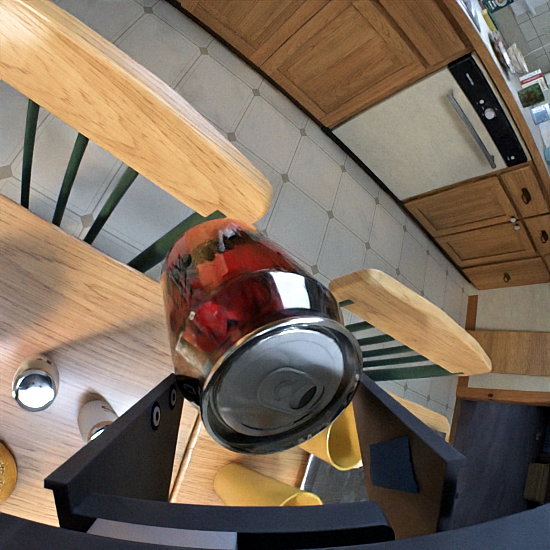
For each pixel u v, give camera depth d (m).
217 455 0.370
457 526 2.178
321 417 0.116
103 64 0.192
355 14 1.019
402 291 0.366
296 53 1.247
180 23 1.261
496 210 1.637
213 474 0.363
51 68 0.199
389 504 0.075
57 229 0.302
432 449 0.057
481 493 2.492
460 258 2.171
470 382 2.216
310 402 0.110
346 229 1.705
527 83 1.241
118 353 0.323
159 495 0.084
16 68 0.201
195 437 0.359
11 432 0.247
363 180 1.856
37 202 0.887
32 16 0.163
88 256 0.318
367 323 0.464
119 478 0.061
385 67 1.172
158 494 0.084
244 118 1.406
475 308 2.447
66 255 0.304
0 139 0.824
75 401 0.289
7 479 0.218
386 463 0.080
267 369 0.098
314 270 1.531
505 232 1.762
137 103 0.217
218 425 0.101
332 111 1.462
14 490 0.236
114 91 0.210
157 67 1.178
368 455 0.097
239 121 1.387
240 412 0.101
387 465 0.079
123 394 0.319
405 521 0.065
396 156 1.580
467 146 1.361
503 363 1.997
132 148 0.257
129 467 0.067
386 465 0.080
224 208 0.297
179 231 0.349
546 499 3.356
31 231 0.285
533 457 3.714
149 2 1.178
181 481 0.339
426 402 1.989
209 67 1.327
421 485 0.060
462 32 0.946
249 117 1.423
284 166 1.506
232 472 0.350
